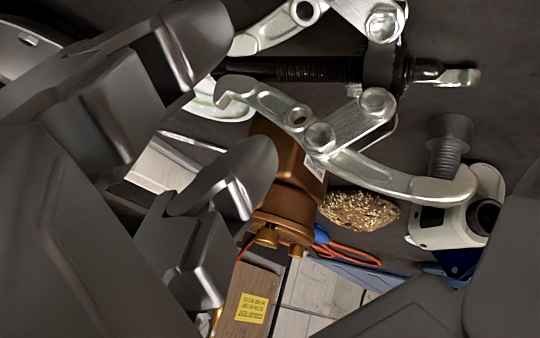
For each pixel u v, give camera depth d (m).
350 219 0.529
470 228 0.318
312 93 0.311
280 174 0.341
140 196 0.762
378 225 0.548
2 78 0.460
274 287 1.295
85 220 0.057
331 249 1.078
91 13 0.294
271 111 0.202
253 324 1.201
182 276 0.113
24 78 0.092
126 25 0.108
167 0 0.253
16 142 0.056
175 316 0.078
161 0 0.255
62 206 0.053
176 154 0.581
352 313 0.056
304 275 1.539
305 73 0.202
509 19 0.192
